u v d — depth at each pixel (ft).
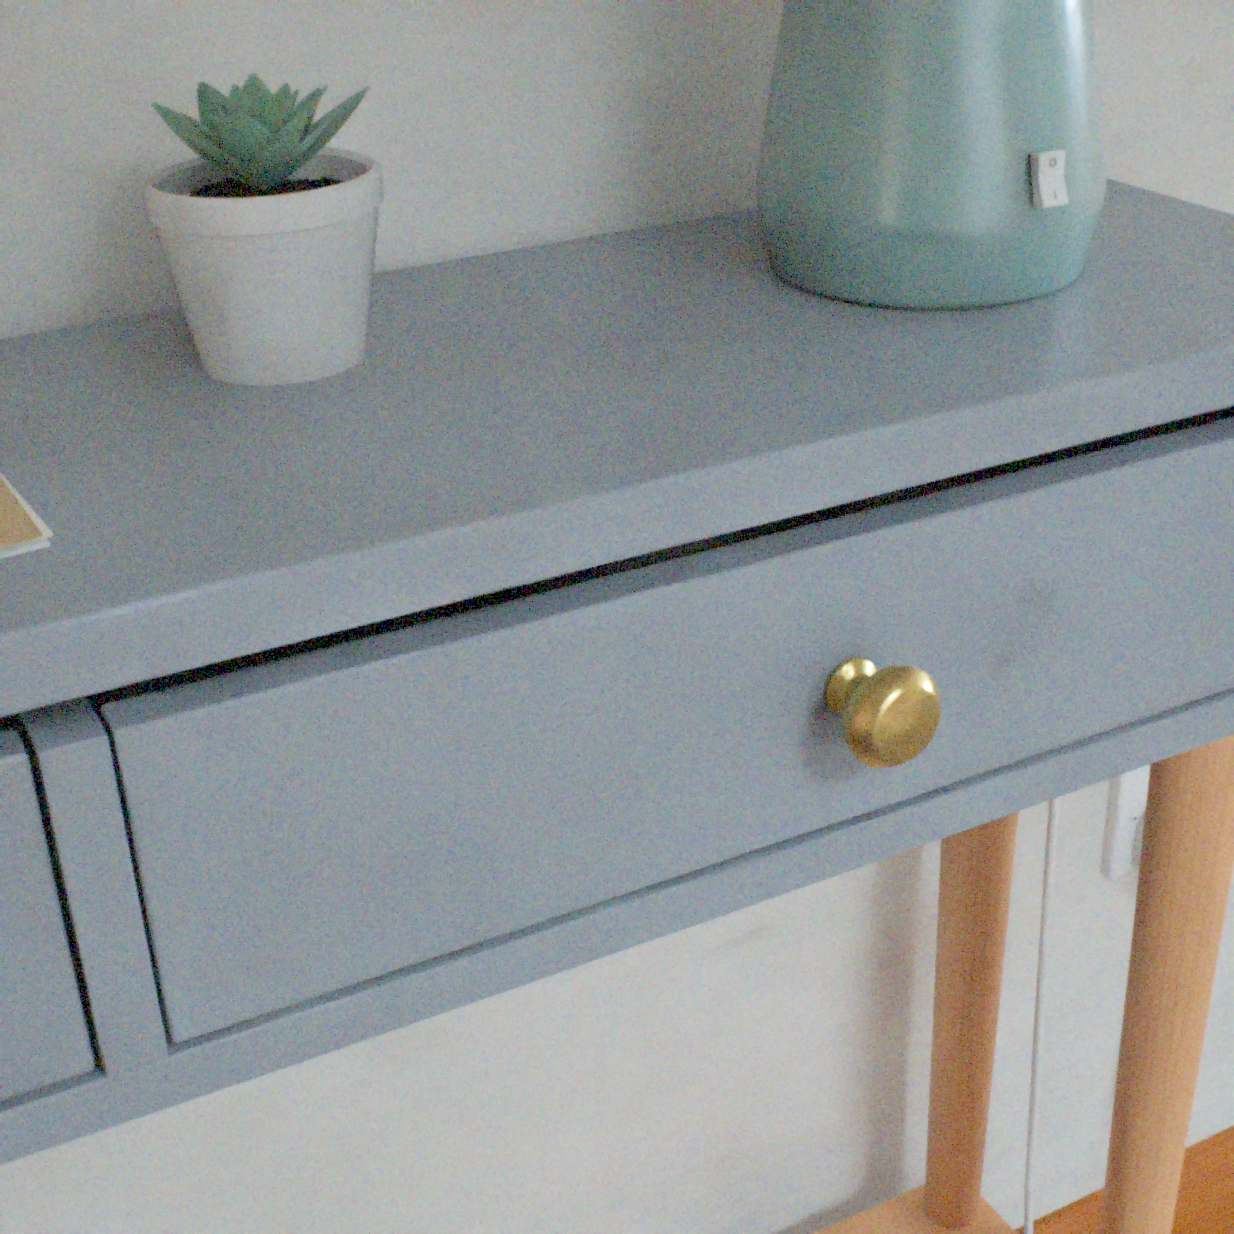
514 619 1.685
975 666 1.979
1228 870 2.490
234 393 1.877
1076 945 3.586
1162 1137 2.691
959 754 2.022
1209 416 2.292
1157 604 2.081
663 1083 3.182
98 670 1.445
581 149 2.407
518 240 2.416
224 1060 1.706
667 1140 3.245
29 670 1.417
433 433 1.752
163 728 1.544
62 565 1.507
